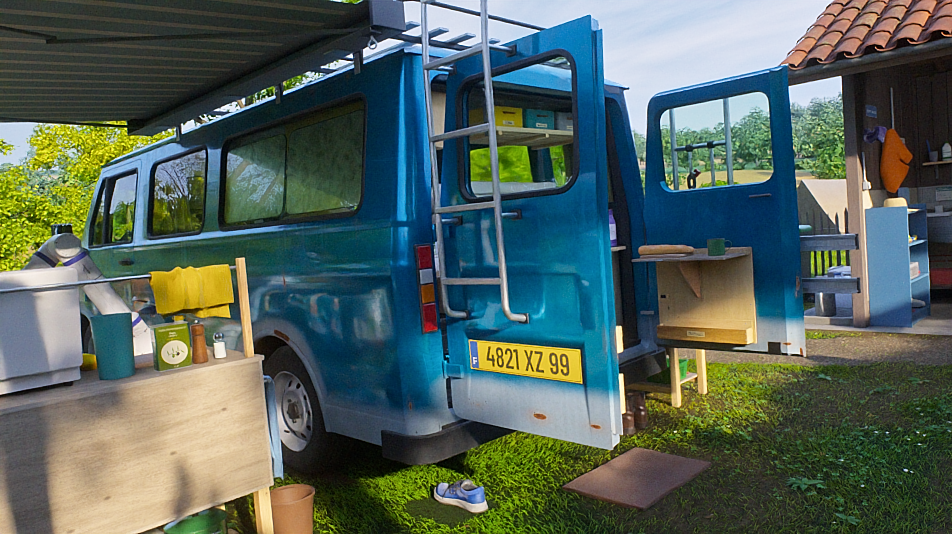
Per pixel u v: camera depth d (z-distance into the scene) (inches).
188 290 83.02
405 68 104.01
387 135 104.75
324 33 99.89
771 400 158.50
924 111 285.19
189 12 90.55
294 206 125.14
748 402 154.83
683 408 155.59
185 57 113.73
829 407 149.61
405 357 102.51
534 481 120.46
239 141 147.99
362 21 104.73
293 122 132.51
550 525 101.44
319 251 116.69
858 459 117.12
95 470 74.31
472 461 133.06
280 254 126.16
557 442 140.71
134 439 77.22
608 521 102.26
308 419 130.54
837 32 227.52
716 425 143.45
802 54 224.20
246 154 140.21
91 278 133.74
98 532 74.41
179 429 80.81
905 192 260.74
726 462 122.16
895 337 217.22
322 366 118.88
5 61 102.11
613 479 117.37
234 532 96.74
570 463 127.95
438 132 113.63
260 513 88.60
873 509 99.17
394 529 105.45
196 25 96.73
